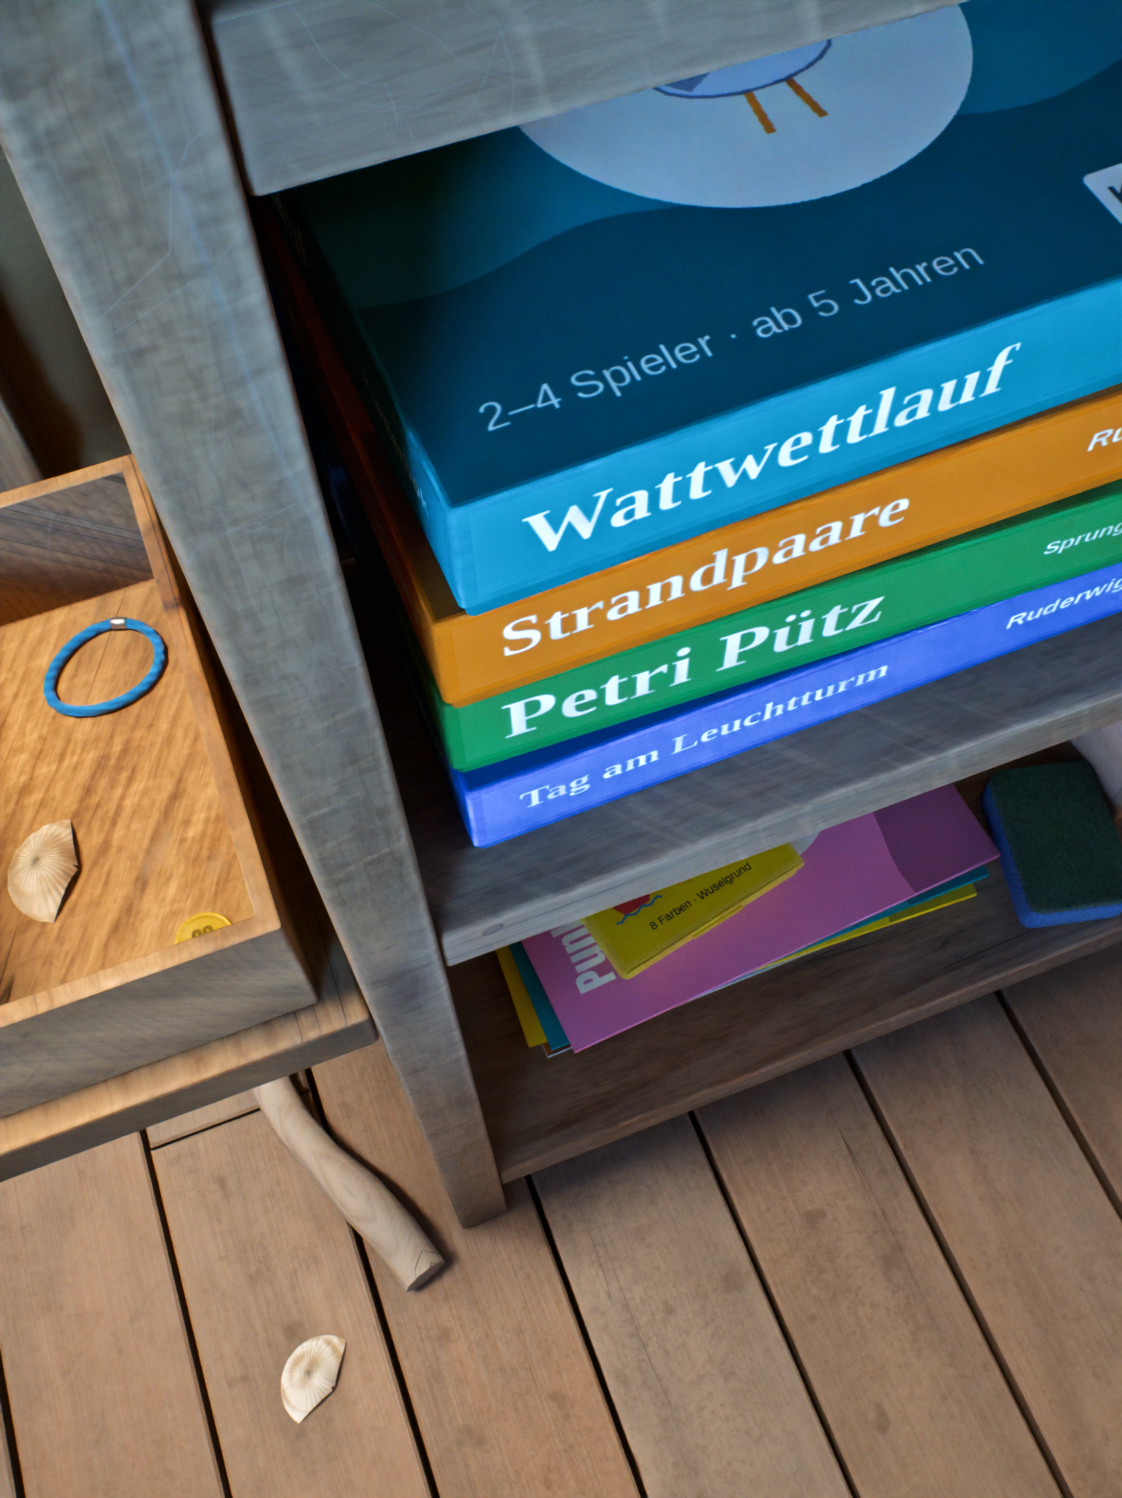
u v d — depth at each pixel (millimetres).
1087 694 525
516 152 390
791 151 387
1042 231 369
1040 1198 878
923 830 886
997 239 368
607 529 360
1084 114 391
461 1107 650
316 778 357
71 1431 830
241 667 306
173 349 228
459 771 462
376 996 496
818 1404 835
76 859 537
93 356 225
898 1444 814
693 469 353
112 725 570
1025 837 865
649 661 435
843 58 406
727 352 352
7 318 694
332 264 371
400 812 389
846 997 852
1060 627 526
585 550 364
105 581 596
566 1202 885
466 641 383
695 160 386
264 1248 877
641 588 394
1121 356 389
